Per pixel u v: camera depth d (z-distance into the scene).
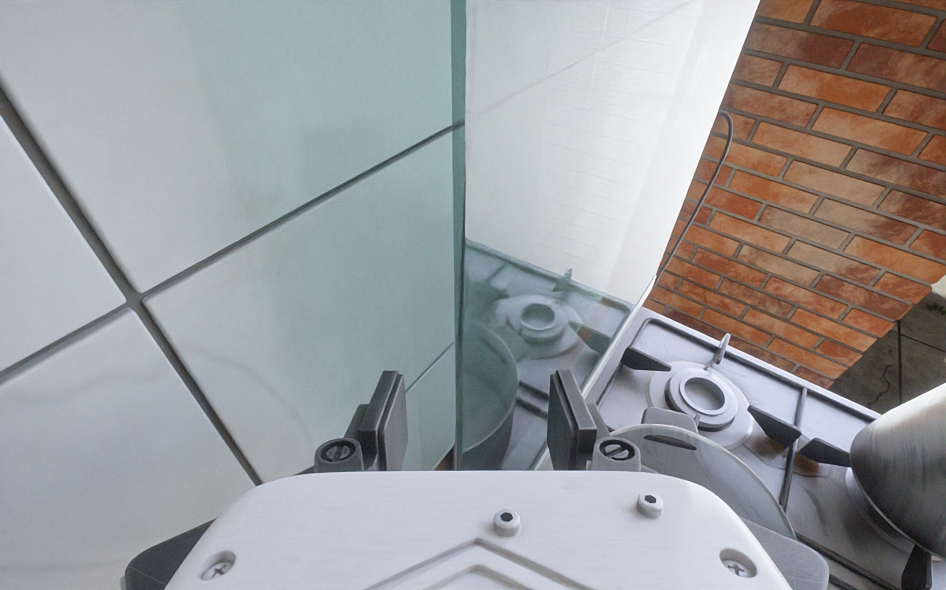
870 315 1.126
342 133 0.151
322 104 0.139
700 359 0.658
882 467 0.463
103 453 0.128
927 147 0.890
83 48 0.087
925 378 1.780
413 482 0.087
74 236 0.099
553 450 0.156
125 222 0.107
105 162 0.098
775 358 1.343
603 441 0.124
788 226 1.117
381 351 0.237
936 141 0.878
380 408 0.136
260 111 0.123
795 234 1.119
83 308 0.107
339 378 0.214
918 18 0.797
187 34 0.100
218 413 0.159
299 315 0.172
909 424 0.449
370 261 0.195
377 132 0.164
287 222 0.149
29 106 0.084
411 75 0.166
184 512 0.165
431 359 0.295
